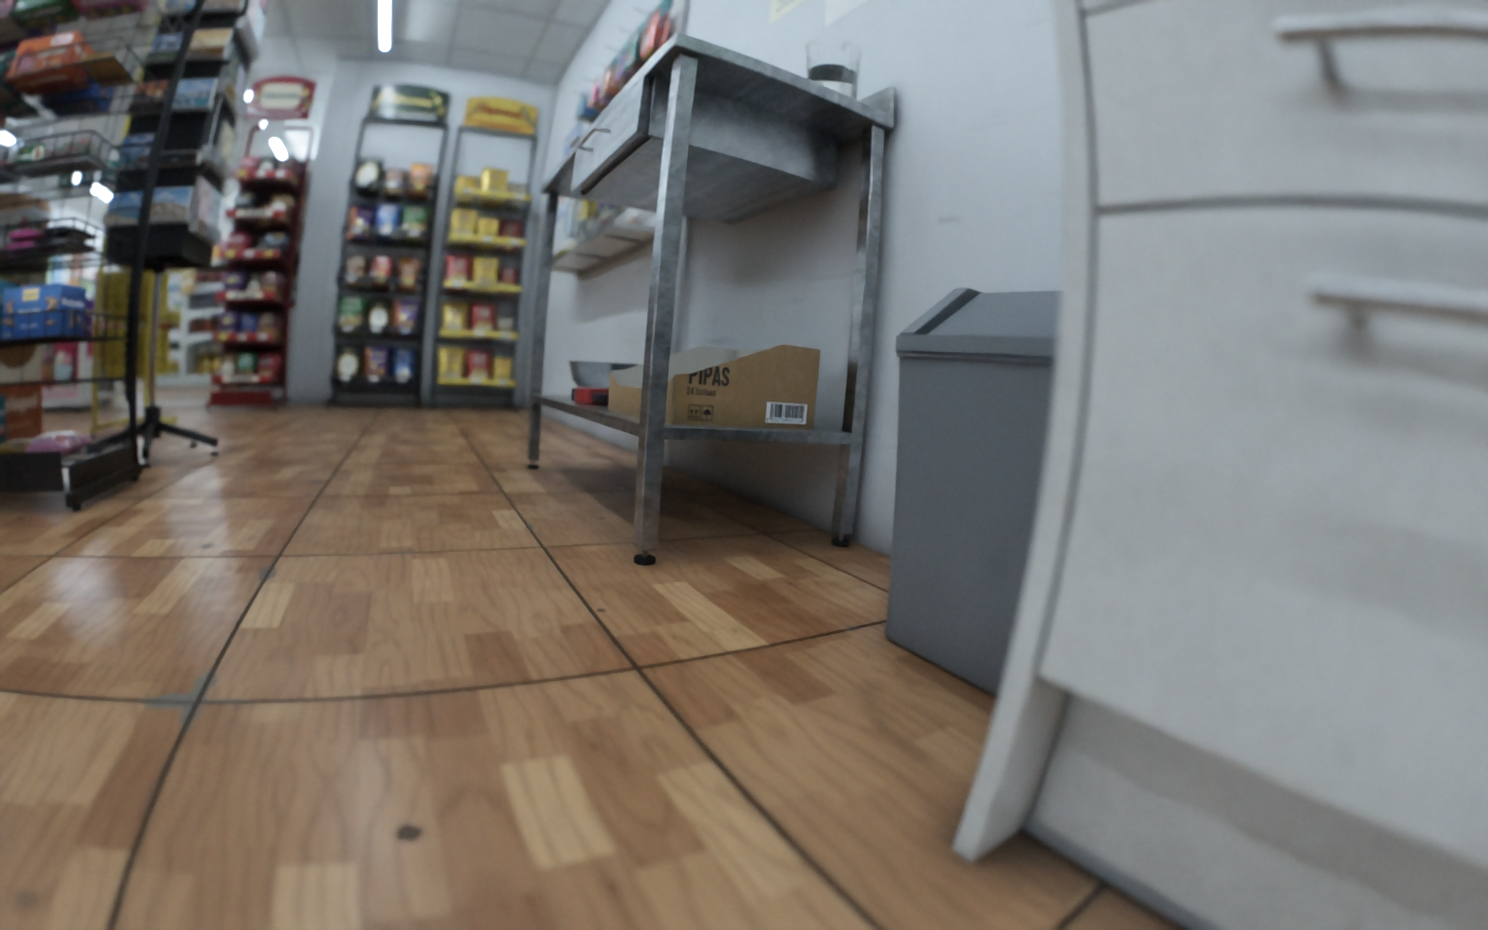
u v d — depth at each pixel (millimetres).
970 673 597
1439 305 99
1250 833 218
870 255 1062
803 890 314
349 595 669
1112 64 238
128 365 983
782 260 1393
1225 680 208
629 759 441
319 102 3716
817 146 1087
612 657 617
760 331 1484
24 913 99
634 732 480
